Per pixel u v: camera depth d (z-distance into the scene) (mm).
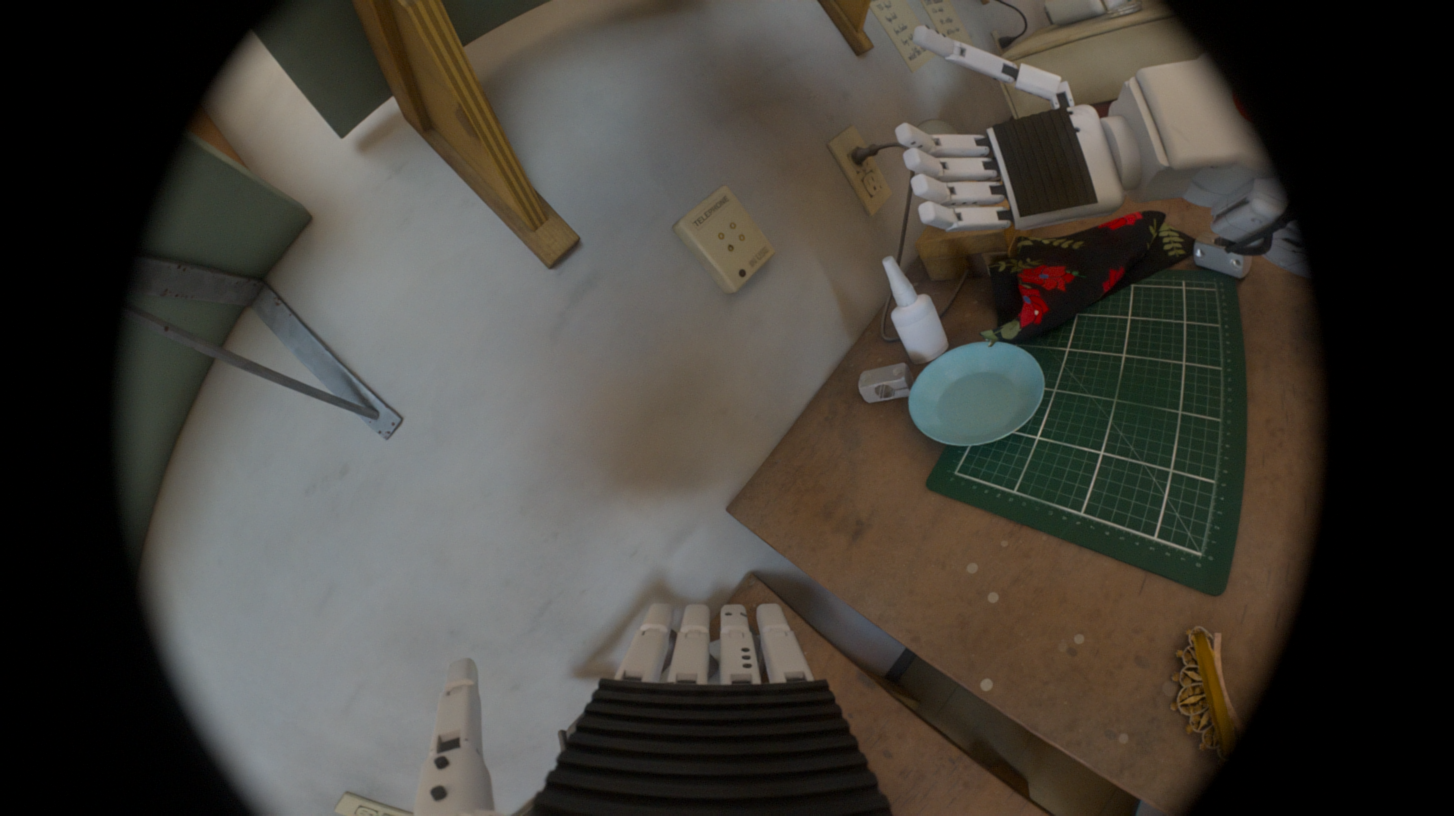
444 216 238
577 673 373
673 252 340
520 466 311
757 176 364
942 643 187
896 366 347
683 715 84
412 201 221
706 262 342
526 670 342
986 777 164
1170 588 109
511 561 319
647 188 315
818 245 420
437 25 98
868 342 446
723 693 96
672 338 358
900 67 439
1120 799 286
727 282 349
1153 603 112
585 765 61
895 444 319
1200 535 107
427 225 233
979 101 569
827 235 424
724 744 72
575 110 265
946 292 404
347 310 213
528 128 251
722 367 390
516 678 337
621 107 283
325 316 204
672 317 354
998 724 575
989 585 191
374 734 254
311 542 218
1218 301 144
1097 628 129
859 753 65
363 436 237
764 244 358
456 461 282
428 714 288
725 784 60
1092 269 233
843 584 263
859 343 457
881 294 488
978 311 348
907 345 350
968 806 156
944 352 347
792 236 400
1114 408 187
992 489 228
